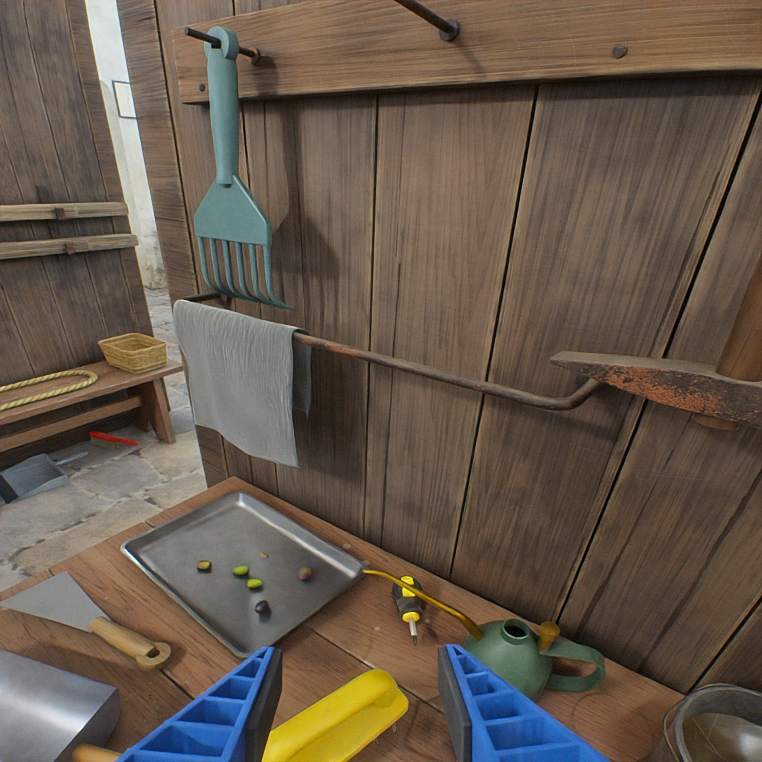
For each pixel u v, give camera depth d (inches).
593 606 21.32
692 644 19.28
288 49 17.14
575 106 13.83
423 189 17.52
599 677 18.55
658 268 14.42
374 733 17.11
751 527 16.07
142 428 95.67
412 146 17.05
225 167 18.54
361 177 18.72
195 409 27.05
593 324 16.20
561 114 14.11
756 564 16.49
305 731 15.54
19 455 83.36
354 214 19.62
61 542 67.10
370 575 25.60
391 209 18.59
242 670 4.51
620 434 17.29
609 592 20.50
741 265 13.26
